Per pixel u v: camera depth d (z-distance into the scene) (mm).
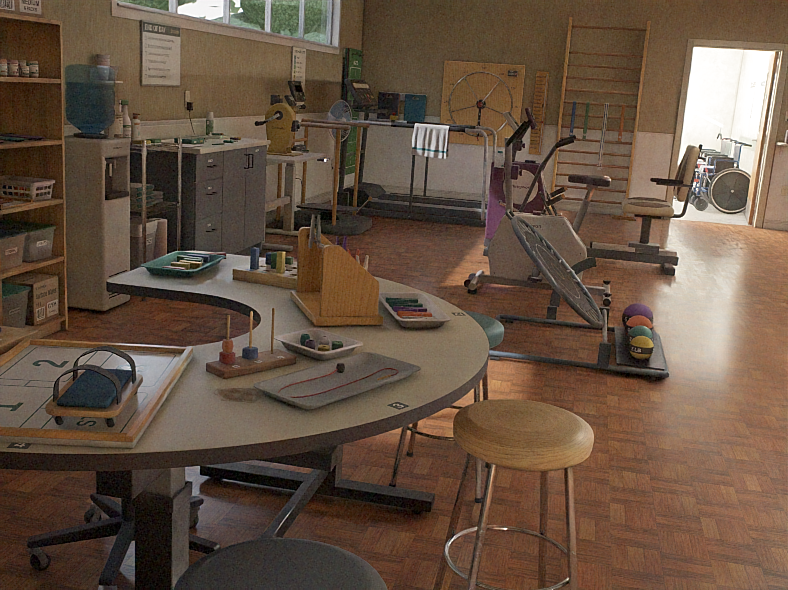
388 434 3674
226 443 1612
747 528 3062
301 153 7725
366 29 11388
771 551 2914
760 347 5408
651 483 3372
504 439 2107
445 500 3119
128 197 5292
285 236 8101
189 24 6654
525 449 2081
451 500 3122
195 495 2809
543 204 7779
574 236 6252
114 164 5180
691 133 15085
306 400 1846
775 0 10318
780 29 10370
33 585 2448
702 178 12810
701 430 3958
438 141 9360
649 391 4444
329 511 2983
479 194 11503
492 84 11166
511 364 4734
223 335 4907
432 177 11594
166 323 5065
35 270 4766
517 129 6037
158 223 5767
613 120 10975
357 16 11100
